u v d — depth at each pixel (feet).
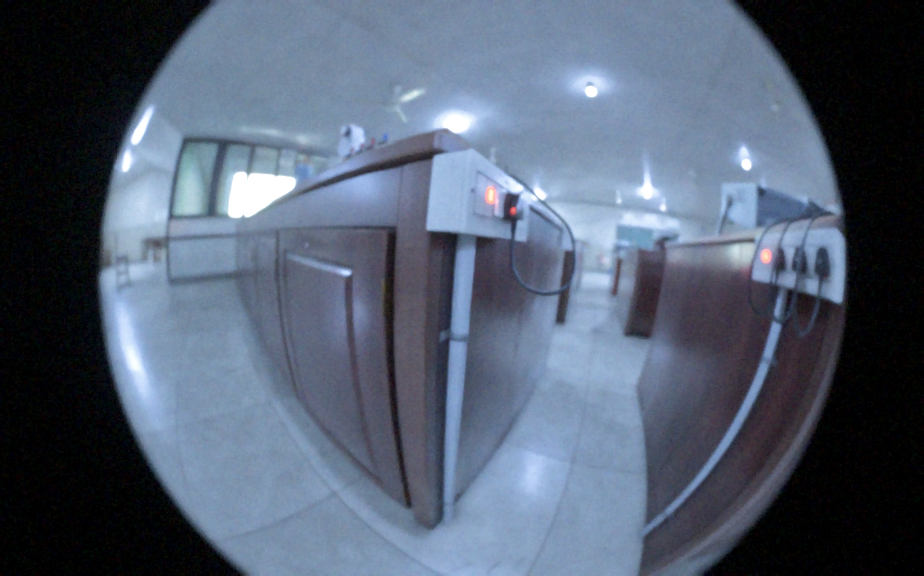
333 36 4.186
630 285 6.935
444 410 1.171
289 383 2.341
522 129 12.792
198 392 1.476
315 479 1.436
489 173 0.864
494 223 0.963
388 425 1.119
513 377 2.360
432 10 4.003
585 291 14.571
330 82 6.596
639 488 1.438
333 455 1.876
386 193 1.014
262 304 2.735
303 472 1.451
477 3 3.715
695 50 2.321
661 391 2.359
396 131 12.214
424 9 3.924
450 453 1.168
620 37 3.738
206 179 11.191
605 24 3.441
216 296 5.319
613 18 3.038
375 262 1.011
